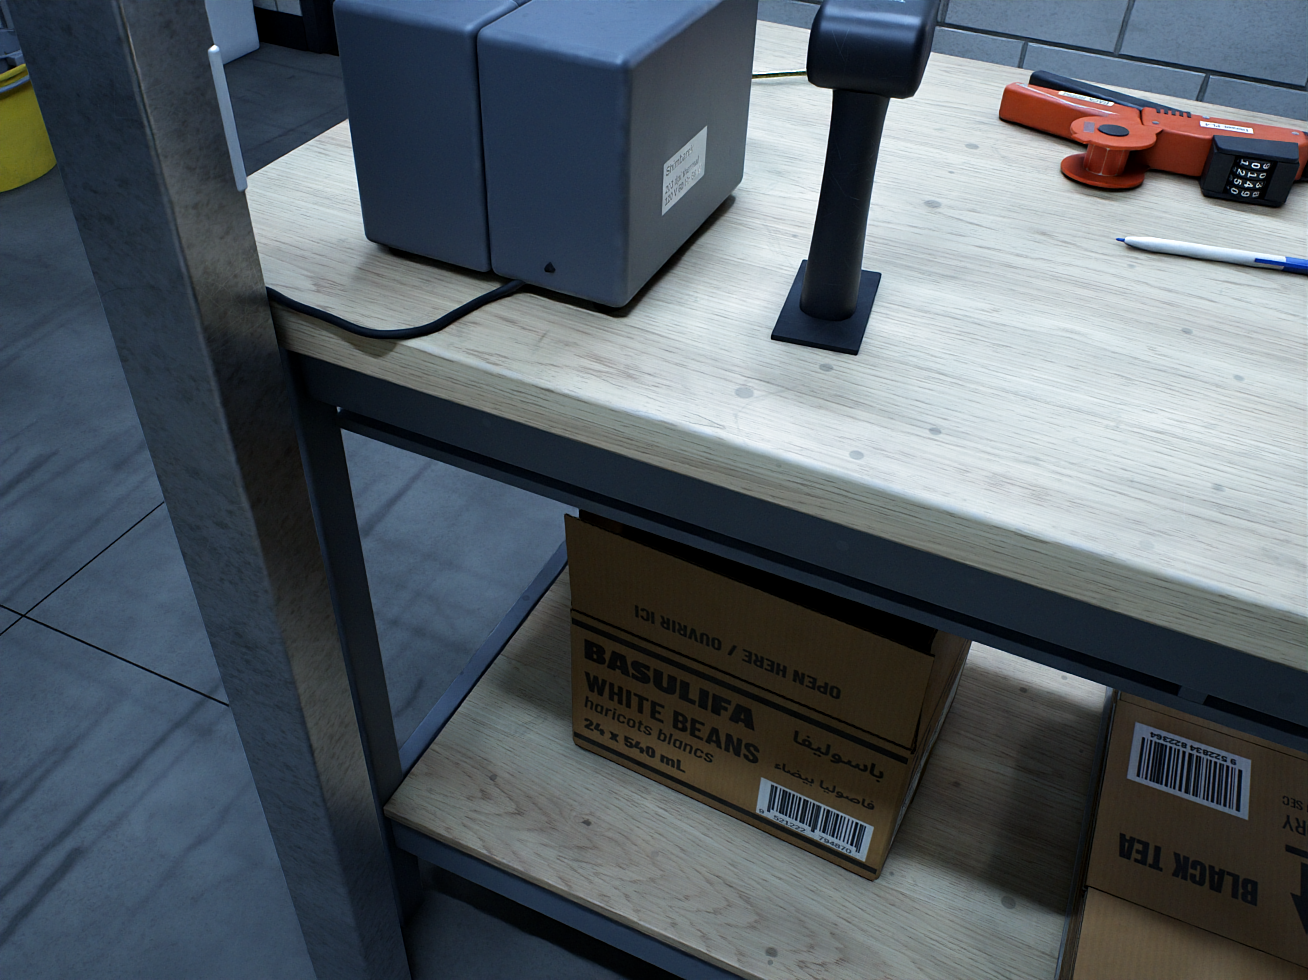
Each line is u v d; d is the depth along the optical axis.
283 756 0.962
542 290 0.773
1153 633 0.681
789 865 1.185
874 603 0.799
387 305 0.752
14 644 1.694
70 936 1.356
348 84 0.723
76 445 2.050
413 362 0.728
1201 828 1.112
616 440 0.693
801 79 1.080
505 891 1.232
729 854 1.192
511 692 1.345
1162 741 1.190
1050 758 1.300
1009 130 1.005
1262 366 0.733
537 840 1.197
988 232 0.859
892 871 1.184
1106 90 1.009
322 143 0.936
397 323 0.736
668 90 0.698
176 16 0.594
